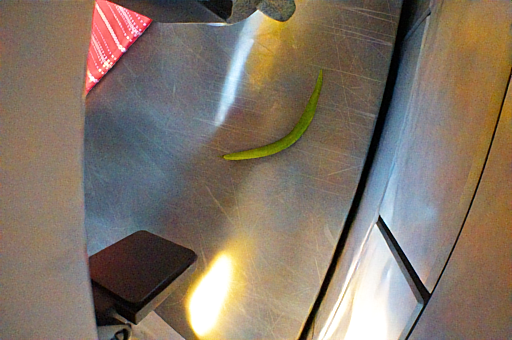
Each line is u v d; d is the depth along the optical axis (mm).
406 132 158
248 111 242
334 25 215
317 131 229
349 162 225
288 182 240
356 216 244
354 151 223
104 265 83
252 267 257
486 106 72
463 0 103
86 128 294
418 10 183
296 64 227
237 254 260
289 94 231
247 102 242
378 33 206
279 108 235
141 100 270
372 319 117
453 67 103
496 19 74
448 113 101
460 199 76
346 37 214
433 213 93
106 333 60
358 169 223
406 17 225
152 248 100
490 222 58
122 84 274
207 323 280
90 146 295
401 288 100
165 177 271
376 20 205
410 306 87
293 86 230
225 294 269
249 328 267
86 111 292
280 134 237
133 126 275
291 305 252
